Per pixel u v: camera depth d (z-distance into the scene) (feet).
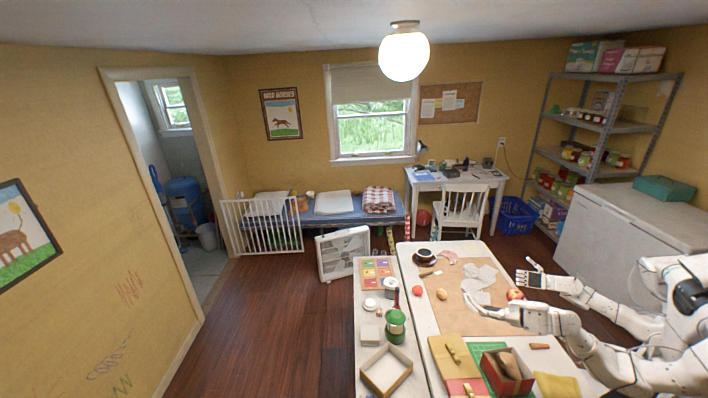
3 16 2.150
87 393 4.572
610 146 9.125
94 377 4.703
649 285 3.813
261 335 7.442
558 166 11.238
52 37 3.398
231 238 10.121
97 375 4.758
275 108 10.683
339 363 6.599
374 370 4.098
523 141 10.865
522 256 9.568
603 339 6.687
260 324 7.765
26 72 3.921
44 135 4.113
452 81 9.984
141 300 5.789
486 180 9.692
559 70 9.756
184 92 8.076
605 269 7.207
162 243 6.490
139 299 5.738
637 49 7.085
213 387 6.297
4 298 3.563
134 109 10.250
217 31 3.615
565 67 9.709
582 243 7.906
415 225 10.703
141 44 4.754
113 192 5.240
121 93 9.702
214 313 8.237
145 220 6.001
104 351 4.907
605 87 9.205
